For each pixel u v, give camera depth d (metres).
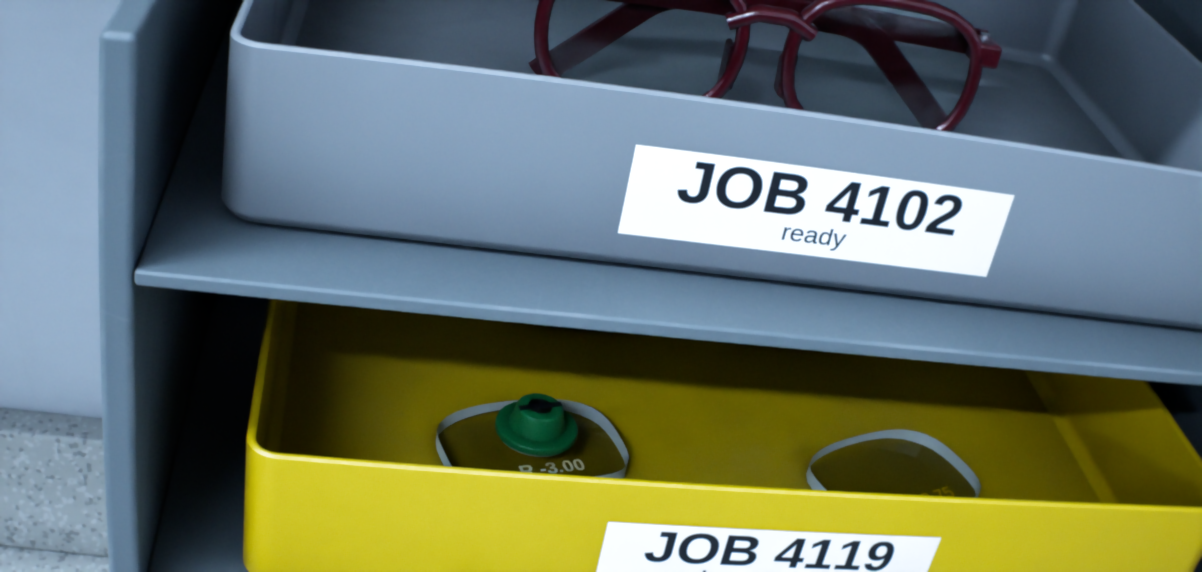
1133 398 0.434
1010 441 0.462
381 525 0.345
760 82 0.430
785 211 0.320
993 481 0.441
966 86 0.395
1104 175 0.321
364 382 0.431
